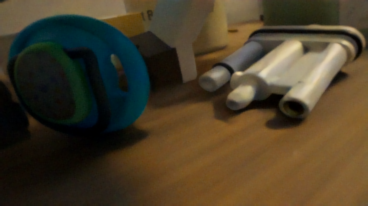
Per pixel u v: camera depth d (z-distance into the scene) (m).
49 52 0.074
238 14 0.465
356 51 0.120
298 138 0.078
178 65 0.086
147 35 0.091
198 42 0.205
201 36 0.204
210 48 0.212
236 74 0.113
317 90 0.091
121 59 0.078
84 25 0.078
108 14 0.327
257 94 0.104
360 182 0.056
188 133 0.090
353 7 0.150
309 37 0.130
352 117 0.085
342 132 0.077
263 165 0.068
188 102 0.117
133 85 0.081
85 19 0.077
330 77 0.102
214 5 0.202
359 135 0.074
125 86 0.153
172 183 0.066
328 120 0.086
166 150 0.081
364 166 0.061
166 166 0.073
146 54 0.081
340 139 0.074
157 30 0.089
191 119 0.100
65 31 0.080
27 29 0.084
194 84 0.141
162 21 0.086
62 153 0.086
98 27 0.077
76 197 0.064
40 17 0.280
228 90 0.125
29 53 0.076
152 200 0.060
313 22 0.156
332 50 0.111
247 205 0.055
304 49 0.125
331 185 0.057
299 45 0.125
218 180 0.064
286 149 0.073
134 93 0.082
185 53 0.085
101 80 0.077
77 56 0.076
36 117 0.091
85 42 0.080
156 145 0.085
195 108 0.110
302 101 0.085
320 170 0.062
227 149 0.077
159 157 0.078
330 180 0.058
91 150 0.086
